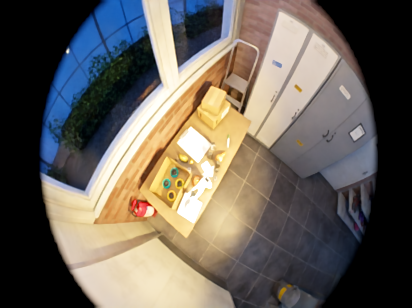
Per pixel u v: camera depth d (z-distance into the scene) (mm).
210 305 717
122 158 771
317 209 1721
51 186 252
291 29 616
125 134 743
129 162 850
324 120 960
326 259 1328
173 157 1156
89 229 545
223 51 1223
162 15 450
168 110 1010
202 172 1117
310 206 1749
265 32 1066
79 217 477
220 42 1168
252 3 844
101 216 712
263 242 1592
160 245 1227
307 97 972
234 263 1495
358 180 1116
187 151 1174
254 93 1457
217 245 1589
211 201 1800
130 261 634
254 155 2052
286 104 1238
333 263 1243
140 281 537
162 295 554
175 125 1236
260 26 1041
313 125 1122
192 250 1555
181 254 1403
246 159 2025
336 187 1753
